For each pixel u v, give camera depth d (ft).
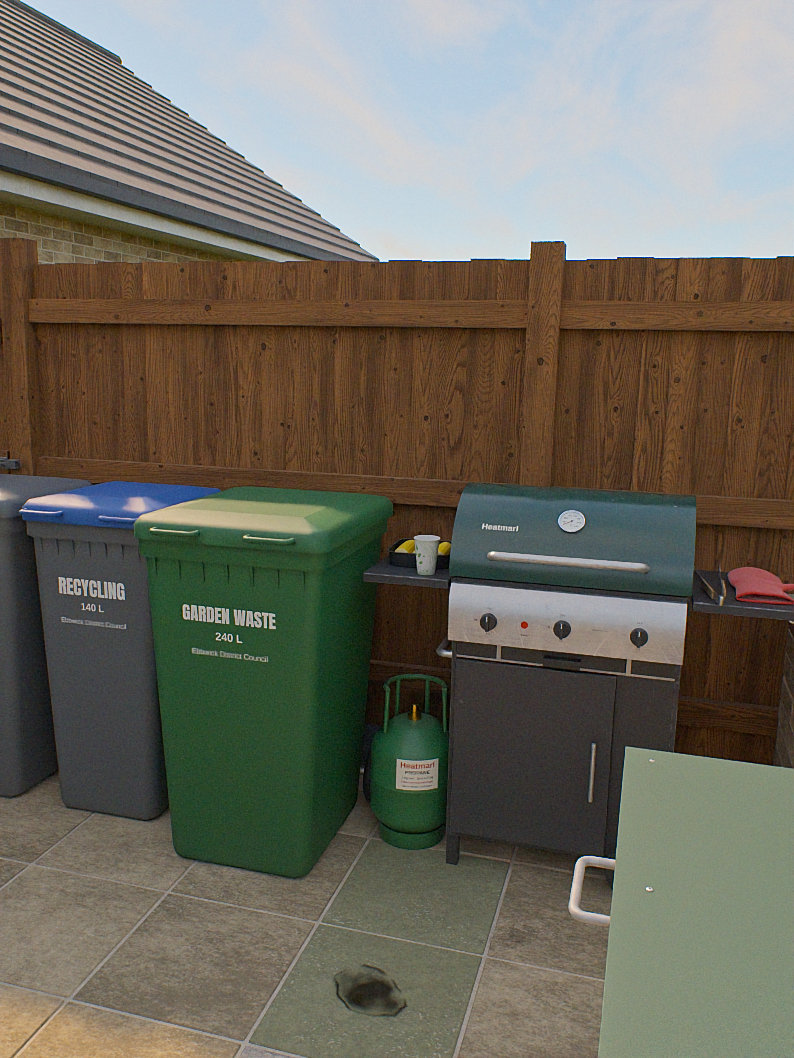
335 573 8.525
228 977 7.486
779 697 9.892
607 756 8.457
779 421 9.397
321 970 7.588
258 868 8.947
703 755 10.232
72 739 9.932
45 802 10.297
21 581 9.938
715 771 4.630
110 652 9.561
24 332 11.445
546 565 8.263
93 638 9.587
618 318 9.512
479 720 8.753
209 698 8.695
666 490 9.828
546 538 8.314
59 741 9.991
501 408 10.176
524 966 7.693
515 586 8.399
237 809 8.867
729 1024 2.865
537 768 8.674
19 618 9.977
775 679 9.865
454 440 10.402
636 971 3.104
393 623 11.016
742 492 9.626
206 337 11.040
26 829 9.712
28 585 10.061
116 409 11.565
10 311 11.446
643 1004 2.946
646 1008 2.928
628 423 9.830
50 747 10.798
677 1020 2.878
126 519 8.949
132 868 9.023
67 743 9.962
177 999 7.220
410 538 10.748
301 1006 7.166
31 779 10.515
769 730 9.834
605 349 9.761
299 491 9.880
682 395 9.616
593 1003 7.268
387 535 10.825
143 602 9.326
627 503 8.417
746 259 9.200
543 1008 7.201
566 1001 7.285
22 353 11.507
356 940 7.986
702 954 3.200
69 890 8.638
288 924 8.196
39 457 11.836
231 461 11.244
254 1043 6.785
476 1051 6.741
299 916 8.318
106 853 9.282
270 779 8.688
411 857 9.325
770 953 3.213
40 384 11.797
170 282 11.029
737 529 9.705
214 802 8.927
